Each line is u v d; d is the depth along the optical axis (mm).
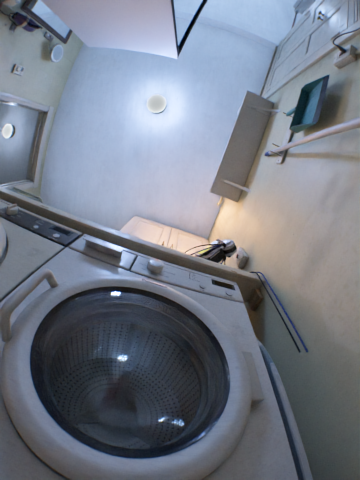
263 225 906
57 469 63
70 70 1419
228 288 626
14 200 624
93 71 1456
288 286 574
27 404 112
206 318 397
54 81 1303
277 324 549
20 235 459
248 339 424
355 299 308
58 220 654
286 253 650
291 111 736
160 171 1844
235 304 557
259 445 168
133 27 688
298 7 890
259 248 873
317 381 298
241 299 586
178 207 1965
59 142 1715
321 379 291
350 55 344
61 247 505
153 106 1523
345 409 187
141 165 1824
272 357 495
